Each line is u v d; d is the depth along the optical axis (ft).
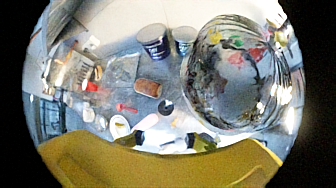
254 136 1.927
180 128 0.901
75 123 6.060
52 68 0.484
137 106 1.125
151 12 0.798
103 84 1.462
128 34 1.193
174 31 0.900
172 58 1.199
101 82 1.525
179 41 0.866
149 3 0.651
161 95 1.081
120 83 1.328
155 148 0.890
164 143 0.887
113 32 1.080
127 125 1.029
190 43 0.880
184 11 0.749
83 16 0.505
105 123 1.084
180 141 0.783
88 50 1.208
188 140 0.251
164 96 1.067
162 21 0.958
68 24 0.362
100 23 0.801
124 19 0.862
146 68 1.268
